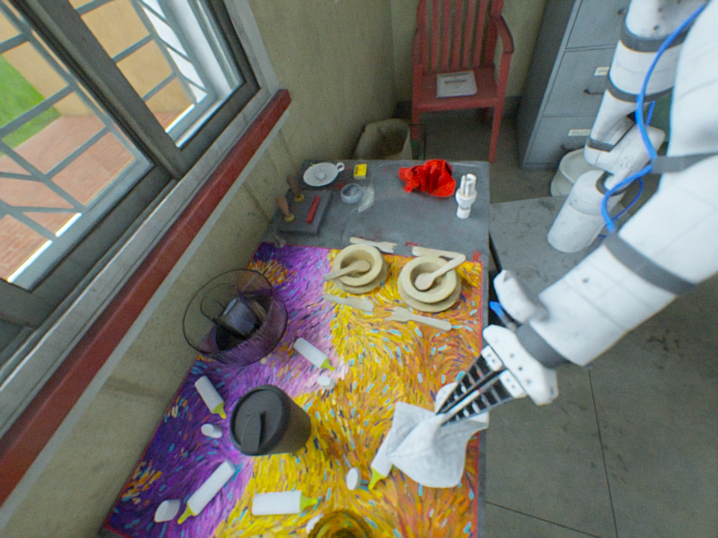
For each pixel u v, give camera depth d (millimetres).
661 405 1066
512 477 1020
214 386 597
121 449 513
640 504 931
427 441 372
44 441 383
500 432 1099
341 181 913
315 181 930
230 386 591
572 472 1001
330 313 647
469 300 611
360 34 1409
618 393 1108
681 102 252
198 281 634
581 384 1145
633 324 265
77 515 459
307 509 456
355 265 679
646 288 249
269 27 768
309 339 621
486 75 1808
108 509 504
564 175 1558
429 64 2083
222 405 561
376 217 798
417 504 437
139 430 542
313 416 532
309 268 732
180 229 543
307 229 790
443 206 780
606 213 305
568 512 947
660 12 343
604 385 1130
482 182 807
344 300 653
